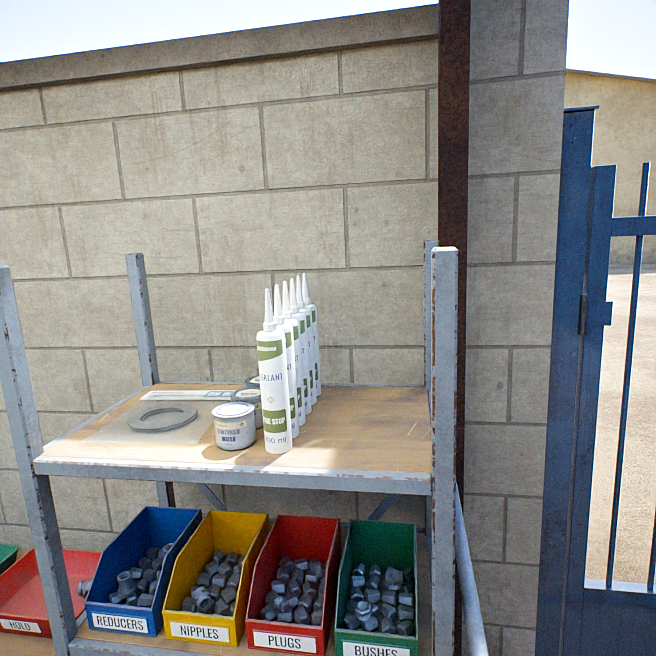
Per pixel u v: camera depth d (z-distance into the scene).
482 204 1.112
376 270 1.189
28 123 1.272
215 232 1.244
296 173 1.173
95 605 0.931
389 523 1.042
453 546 0.724
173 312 1.316
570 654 1.345
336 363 1.262
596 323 1.138
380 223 1.163
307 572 1.035
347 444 0.836
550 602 1.311
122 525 1.509
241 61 1.133
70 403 1.444
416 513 1.315
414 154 1.115
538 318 1.144
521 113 1.056
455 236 1.019
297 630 0.858
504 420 1.213
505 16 1.023
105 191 1.274
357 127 1.125
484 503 1.272
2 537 1.613
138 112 1.212
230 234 1.238
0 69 1.222
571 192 1.081
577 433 1.208
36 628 1.138
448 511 0.712
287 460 0.788
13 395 0.811
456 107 0.965
